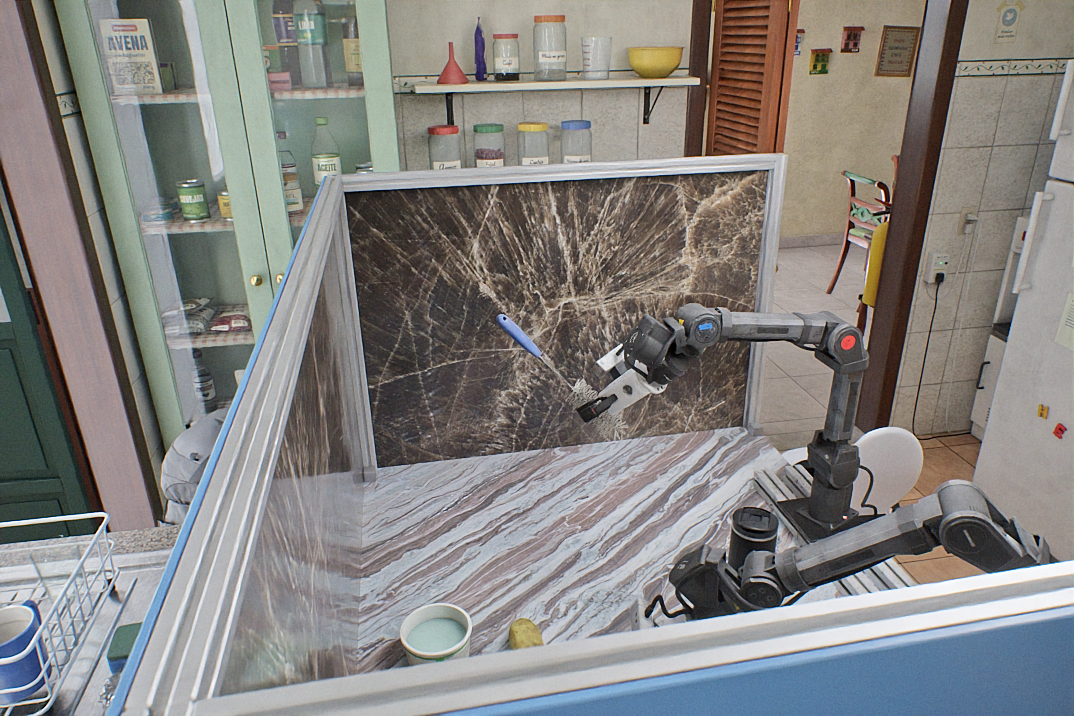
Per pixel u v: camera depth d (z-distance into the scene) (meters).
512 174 1.585
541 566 1.476
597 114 2.589
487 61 2.465
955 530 0.900
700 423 1.950
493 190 1.613
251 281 2.187
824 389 3.832
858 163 6.095
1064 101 2.290
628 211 1.689
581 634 1.309
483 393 1.796
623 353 1.397
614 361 1.371
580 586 1.422
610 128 2.615
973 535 0.895
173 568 0.410
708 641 0.360
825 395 3.770
